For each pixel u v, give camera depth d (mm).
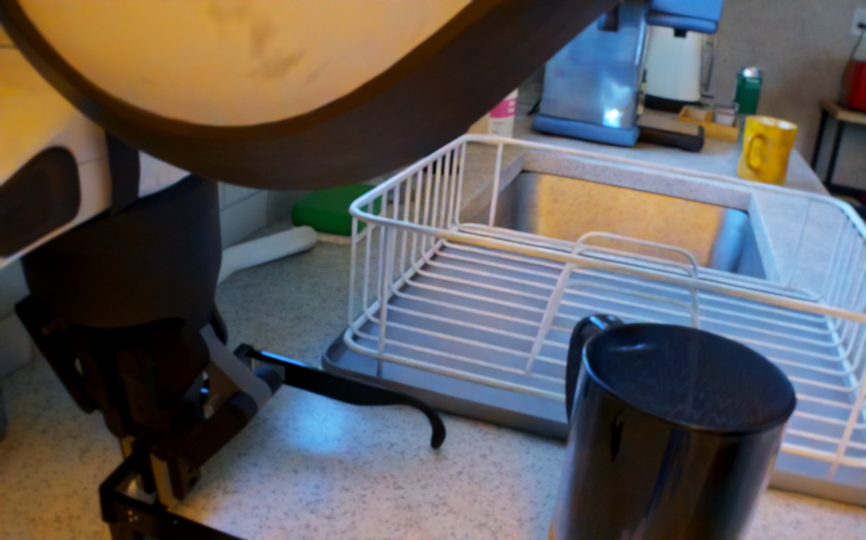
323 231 698
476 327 509
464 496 377
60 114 184
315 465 389
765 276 828
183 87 94
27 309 300
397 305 579
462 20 93
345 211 695
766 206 985
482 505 371
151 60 91
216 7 86
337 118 99
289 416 429
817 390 505
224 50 89
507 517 364
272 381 284
